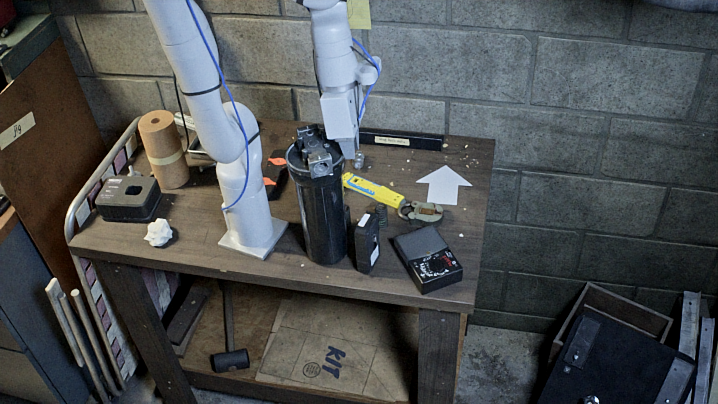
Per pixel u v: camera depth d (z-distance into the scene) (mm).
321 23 1137
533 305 2145
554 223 1888
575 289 2050
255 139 1356
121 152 1725
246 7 1639
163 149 1582
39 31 1716
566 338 1993
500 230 1954
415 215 1514
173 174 1638
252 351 1974
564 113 1637
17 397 2160
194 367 1943
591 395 1758
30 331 1829
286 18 1641
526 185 1819
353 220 1545
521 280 2078
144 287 1695
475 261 1431
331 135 1209
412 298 1379
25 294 1796
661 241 1845
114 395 2048
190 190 1658
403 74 1670
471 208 1550
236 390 1972
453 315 1435
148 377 2202
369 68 1166
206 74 1192
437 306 1379
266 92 1806
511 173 1802
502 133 1721
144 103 1933
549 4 1453
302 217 1373
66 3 1746
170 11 1108
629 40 1463
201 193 1647
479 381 2118
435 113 1728
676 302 1965
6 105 1620
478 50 1575
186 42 1145
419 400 1703
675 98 1530
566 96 1602
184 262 1481
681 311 1906
